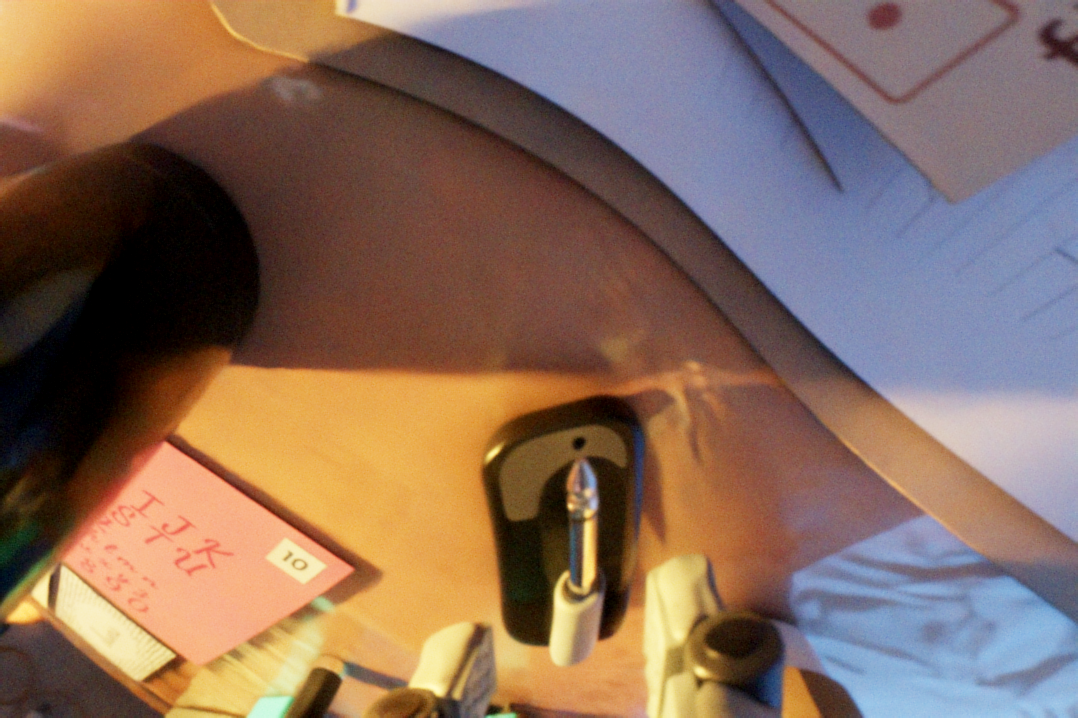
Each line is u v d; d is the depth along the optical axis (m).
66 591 0.305
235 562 0.151
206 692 0.242
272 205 0.086
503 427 0.064
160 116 0.092
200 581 0.174
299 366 0.099
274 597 0.145
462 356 0.070
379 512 0.100
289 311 0.095
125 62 0.090
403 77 0.054
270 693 0.187
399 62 0.053
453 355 0.072
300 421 0.106
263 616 0.155
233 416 0.121
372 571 0.109
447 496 0.083
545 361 0.057
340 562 0.115
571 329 0.051
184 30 0.078
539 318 0.056
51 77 0.105
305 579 0.129
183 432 0.139
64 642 2.113
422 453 0.085
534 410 0.062
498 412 0.068
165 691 0.294
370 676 0.129
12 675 1.977
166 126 0.093
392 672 0.119
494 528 0.067
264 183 0.084
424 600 0.099
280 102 0.074
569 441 0.050
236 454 0.127
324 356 0.093
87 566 0.250
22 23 0.102
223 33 0.073
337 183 0.074
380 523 0.101
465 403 0.073
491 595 0.081
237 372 0.113
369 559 0.108
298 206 0.082
